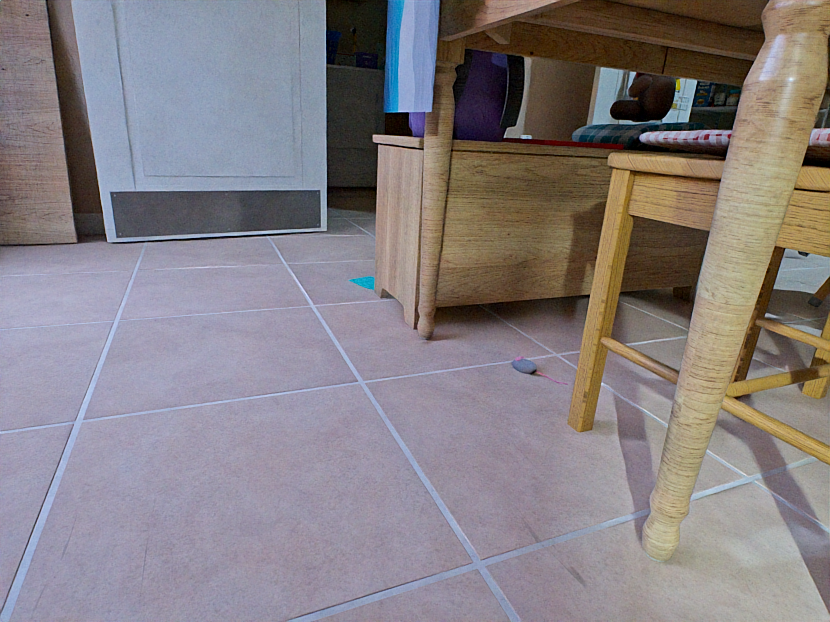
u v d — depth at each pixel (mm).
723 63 1319
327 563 576
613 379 1073
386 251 1414
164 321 1233
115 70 1761
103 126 1792
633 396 1005
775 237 465
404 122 4222
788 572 603
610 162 738
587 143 1315
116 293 1406
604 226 771
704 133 642
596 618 529
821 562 621
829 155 563
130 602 515
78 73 1895
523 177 1256
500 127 1292
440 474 739
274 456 756
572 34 1124
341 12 4323
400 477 727
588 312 819
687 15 1002
